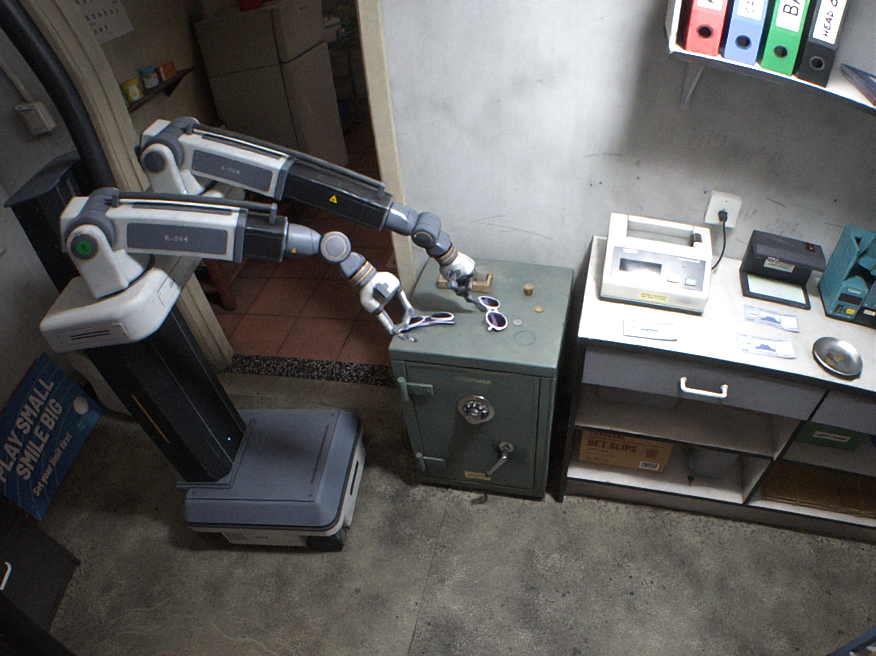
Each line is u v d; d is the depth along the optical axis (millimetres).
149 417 1344
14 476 1730
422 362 1431
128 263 841
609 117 1167
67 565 1702
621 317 1304
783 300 1354
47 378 1830
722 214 1306
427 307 1475
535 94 1138
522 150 1281
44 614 1604
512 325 1448
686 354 1258
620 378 1369
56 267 894
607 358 1317
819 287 1406
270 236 914
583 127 1202
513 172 1342
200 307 1965
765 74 778
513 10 939
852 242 1193
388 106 1185
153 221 794
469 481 1918
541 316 1469
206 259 2146
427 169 1358
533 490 1909
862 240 1183
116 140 1231
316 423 1777
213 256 903
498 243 1553
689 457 1881
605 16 928
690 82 1041
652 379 1354
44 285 1696
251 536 1740
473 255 1603
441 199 1440
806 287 1416
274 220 908
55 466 1924
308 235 952
